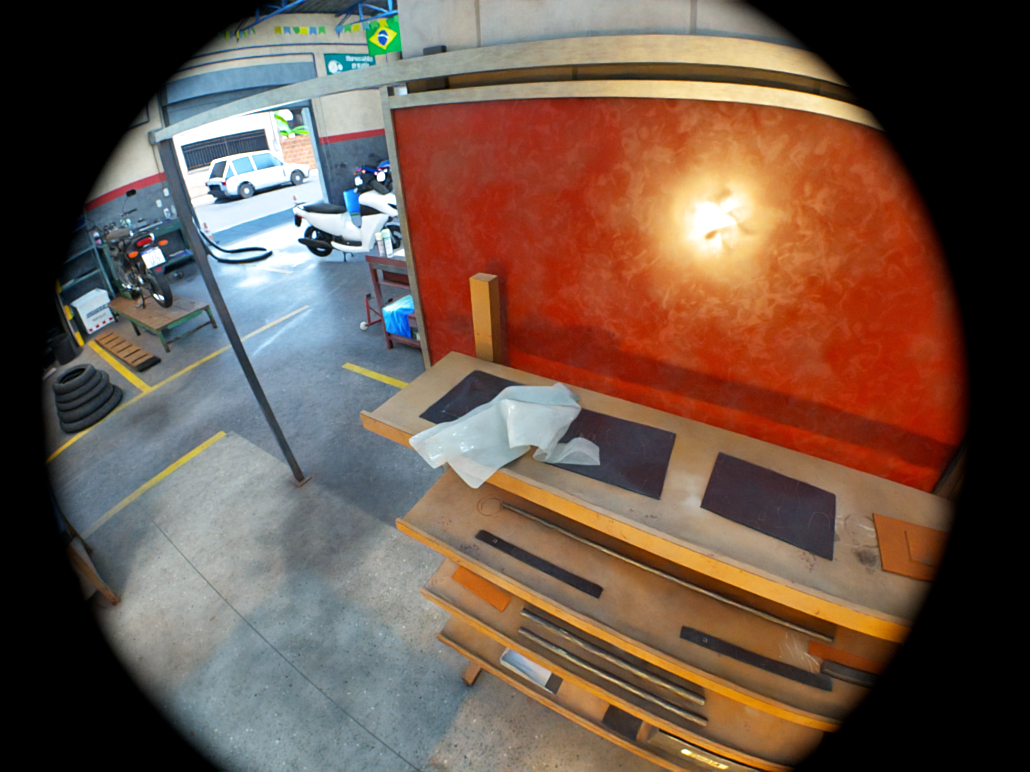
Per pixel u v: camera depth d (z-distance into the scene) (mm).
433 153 850
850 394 677
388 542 2187
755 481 643
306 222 8680
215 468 2668
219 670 1625
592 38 574
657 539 557
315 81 868
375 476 2579
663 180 660
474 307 909
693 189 644
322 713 1514
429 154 856
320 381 3486
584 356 940
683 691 960
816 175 539
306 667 1663
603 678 1021
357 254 6418
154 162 5890
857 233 548
